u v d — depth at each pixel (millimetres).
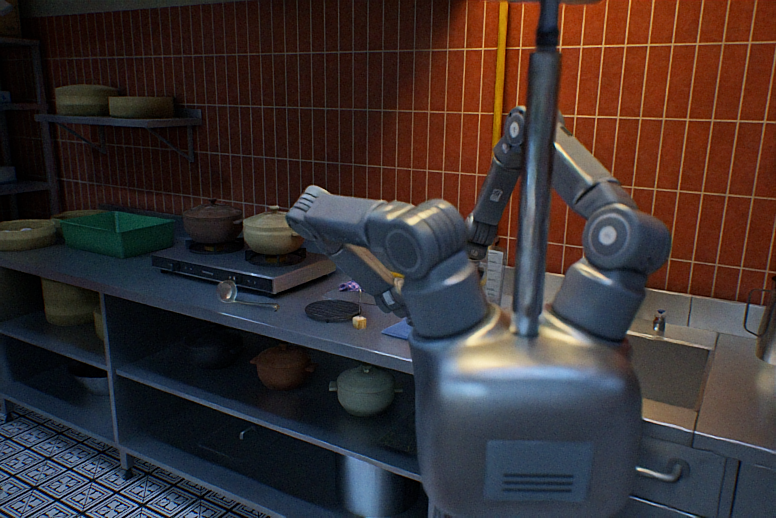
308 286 2311
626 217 1050
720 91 1815
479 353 1014
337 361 2574
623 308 1067
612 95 1965
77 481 2585
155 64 2956
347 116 2476
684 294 1947
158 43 2917
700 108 1850
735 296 1907
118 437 2531
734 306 1877
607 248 1066
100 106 2941
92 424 2682
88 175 3387
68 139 3411
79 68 3241
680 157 1904
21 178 3717
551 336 1072
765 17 1725
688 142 1885
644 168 1962
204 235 2396
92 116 2912
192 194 3011
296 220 1301
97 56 3151
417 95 2304
